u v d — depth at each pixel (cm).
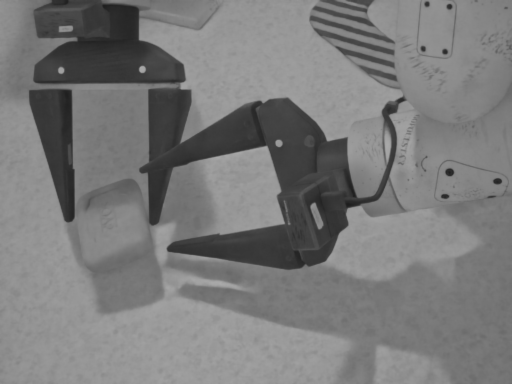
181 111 71.6
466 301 72.3
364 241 78.0
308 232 55.3
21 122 94.4
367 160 59.6
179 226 81.3
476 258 75.4
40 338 73.4
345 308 72.9
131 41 71.3
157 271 77.6
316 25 101.7
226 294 75.1
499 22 47.9
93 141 91.0
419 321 71.3
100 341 72.7
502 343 69.0
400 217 79.6
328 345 70.4
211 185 84.8
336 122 89.8
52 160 74.5
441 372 67.6
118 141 90.7
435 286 73.7
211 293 75.3
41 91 73.7
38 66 73.3
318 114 90.9
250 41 101.2
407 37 50.3
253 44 100.7
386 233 78.4
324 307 73.2
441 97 50.6
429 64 50.0
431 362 68.4
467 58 49.0
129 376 69.9
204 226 81.0
